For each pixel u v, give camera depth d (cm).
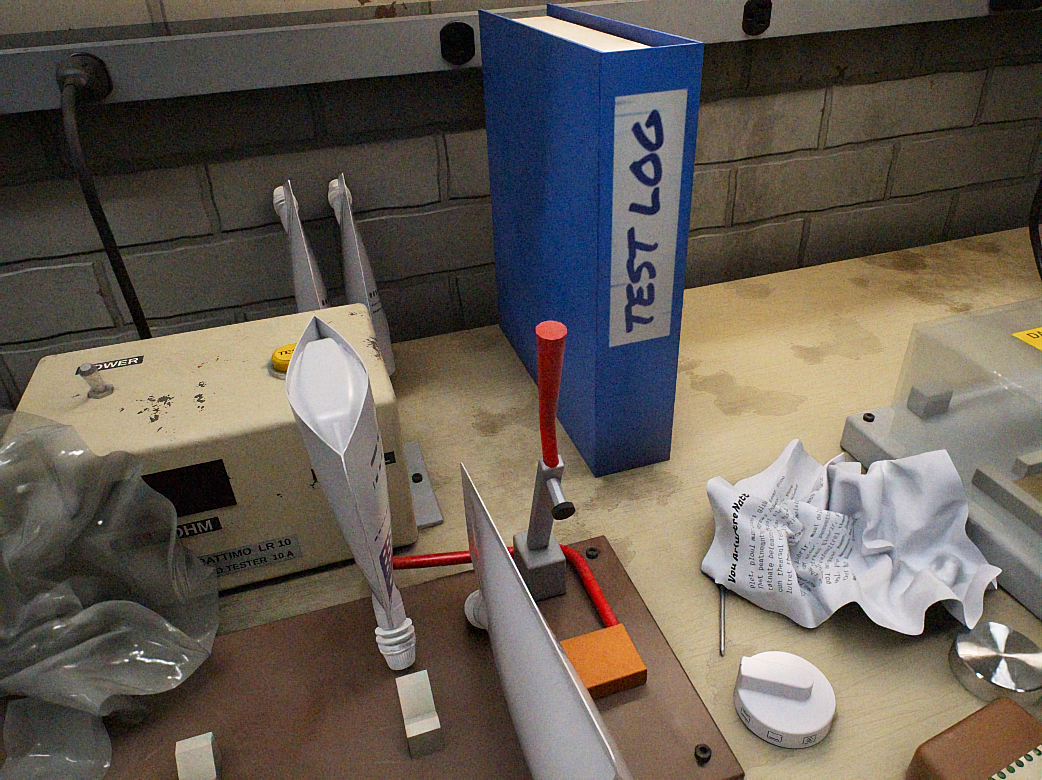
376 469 32.5
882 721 38.5
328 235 70.8
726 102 76.2
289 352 46.5
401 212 71.8
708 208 82.0
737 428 60.4
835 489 48.4
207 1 58.5
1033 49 84.3
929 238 94.1
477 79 67.6
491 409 64.2
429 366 70.8
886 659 41.6
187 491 42.5
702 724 36.8
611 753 24.6
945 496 45.7
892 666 41.2
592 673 38.2
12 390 69.2
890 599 44.3
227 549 45.5
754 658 39.0
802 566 47.3
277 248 69.9
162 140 62.4
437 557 45.8
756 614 44.6
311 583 48.2
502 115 60.4
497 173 65.6
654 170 44.4
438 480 56.4
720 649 42.3
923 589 42.9
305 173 67.3
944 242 90.5
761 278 84.1
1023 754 33.8
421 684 37.4
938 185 90.1
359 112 66.0
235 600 47.3
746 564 44.3
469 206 73.5
